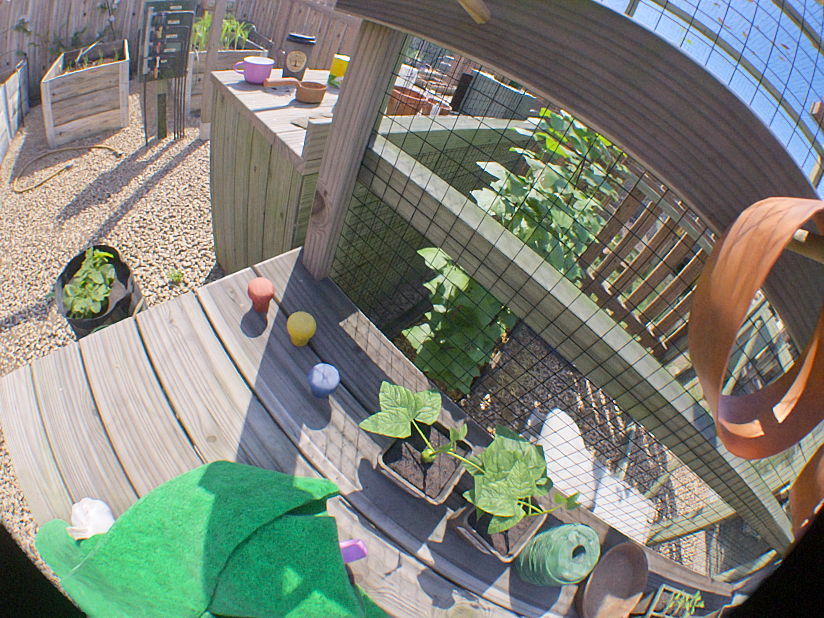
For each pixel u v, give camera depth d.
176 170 1.580
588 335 0.237
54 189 1.011
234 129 0.732
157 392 0.221
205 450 0.204
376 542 0.193
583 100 0.139
